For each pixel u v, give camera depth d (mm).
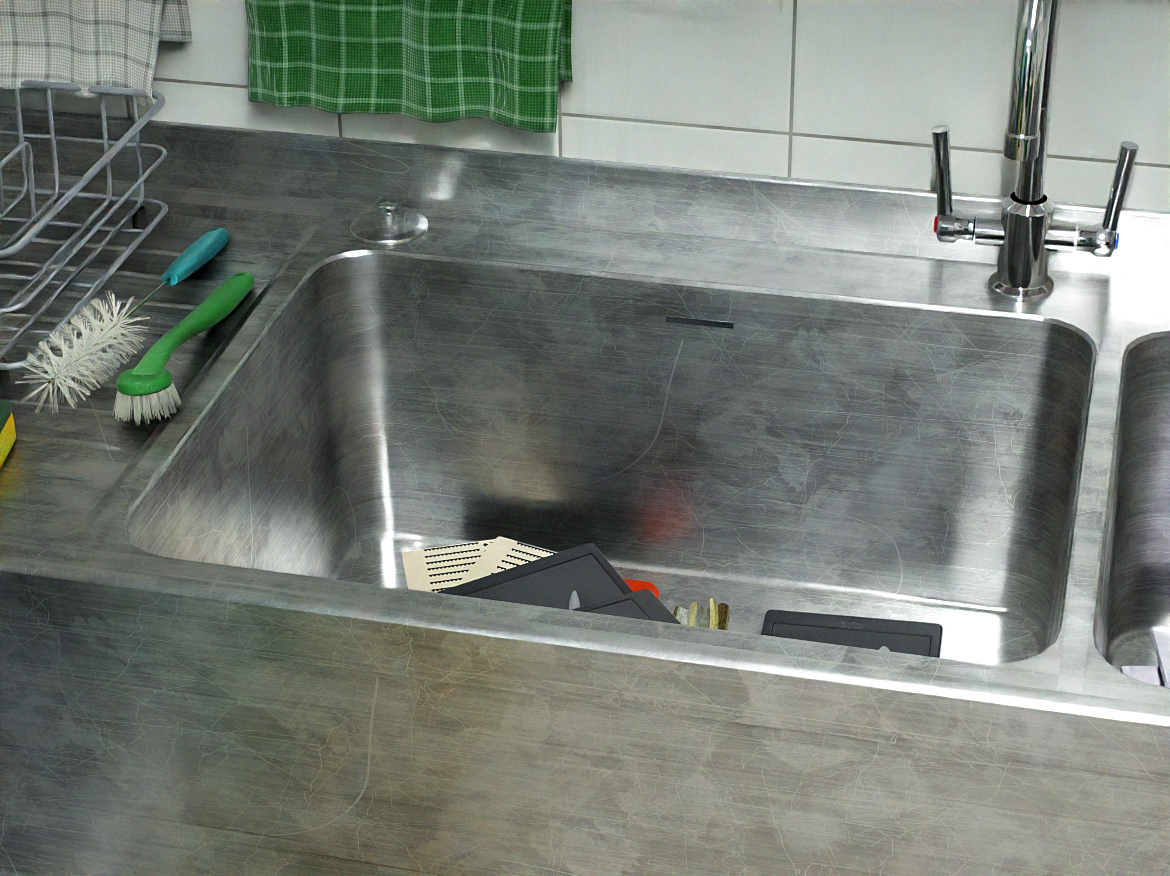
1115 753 1523
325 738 1681
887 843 1610
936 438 2033
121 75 2090
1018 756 1542
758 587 2131
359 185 2148
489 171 2110
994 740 1540
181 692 1691
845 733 1565
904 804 1590
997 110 1978
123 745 1730
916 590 2107
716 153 2057
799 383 2040
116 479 1774
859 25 1969
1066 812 1562
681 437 2091
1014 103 1715
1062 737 1526
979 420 2016
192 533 1836
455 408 2132
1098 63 1938
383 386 2137
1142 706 1513
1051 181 1998
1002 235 1972
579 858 1682
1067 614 1602
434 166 2120
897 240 2050
